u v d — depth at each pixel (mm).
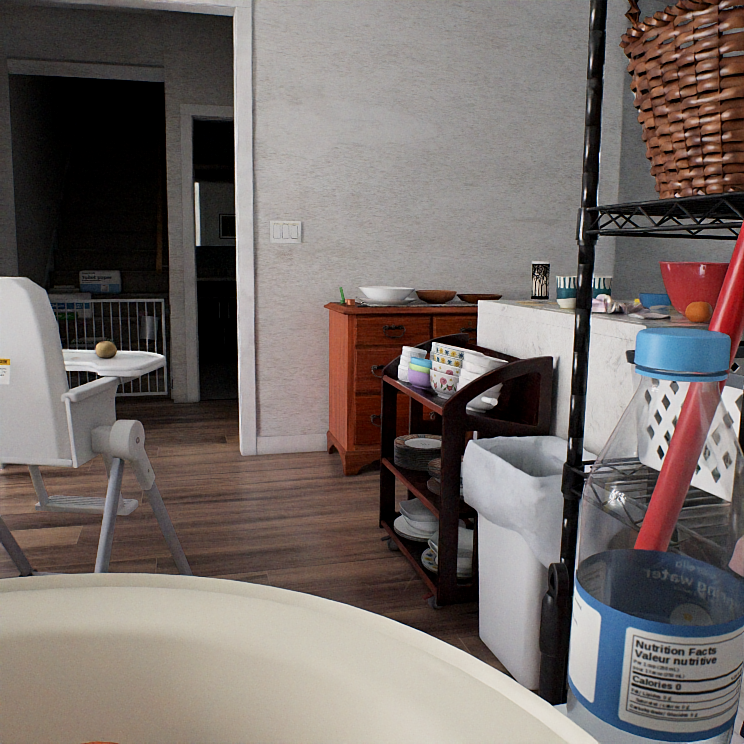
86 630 259
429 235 3864
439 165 3815
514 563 1733
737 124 595
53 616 263
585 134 767
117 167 7226
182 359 5058
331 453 3832
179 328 5018
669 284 1884
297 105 3565
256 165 3560
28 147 5180
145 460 1840
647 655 241
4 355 1613
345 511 2963
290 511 2954
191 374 5078
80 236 6305
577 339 800
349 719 226
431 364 2345
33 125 5372
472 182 3881
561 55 3901
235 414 4753
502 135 3884
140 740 248
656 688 242
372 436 3456
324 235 3710
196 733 245
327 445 3861
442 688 220
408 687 223
